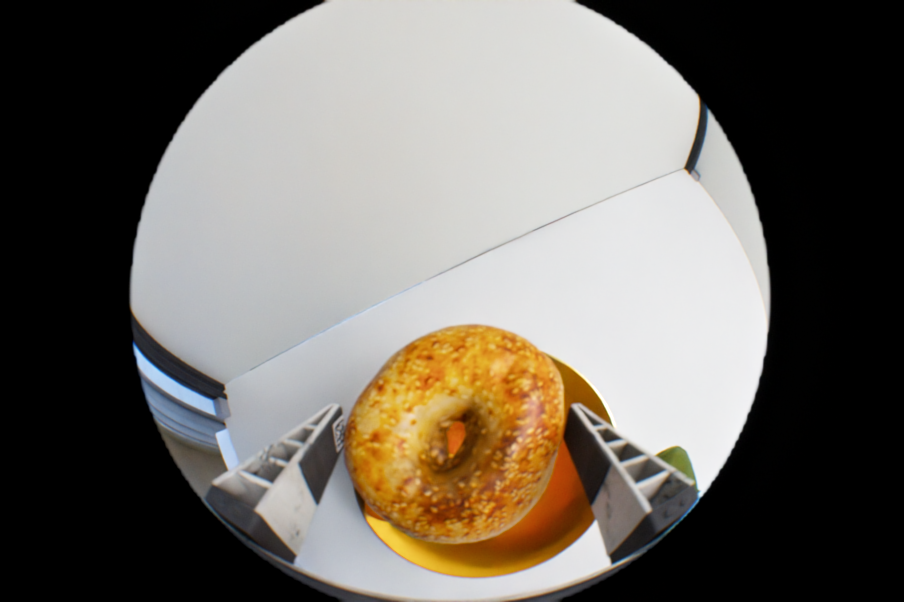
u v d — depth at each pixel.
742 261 0.312
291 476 0.069
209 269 0.158
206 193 0.117
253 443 0.241
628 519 0.050
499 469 0.095
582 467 0.092
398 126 0.160
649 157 0.321
